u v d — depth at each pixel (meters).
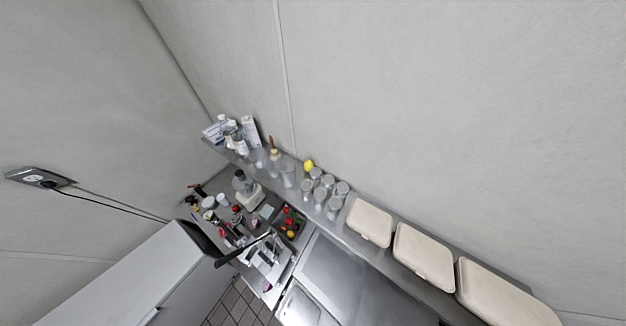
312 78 0.529
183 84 1.188
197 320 1.496
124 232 1.235
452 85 0.340
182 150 1.335
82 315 1.049
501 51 0.287
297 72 0.551
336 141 0.642
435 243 0.545
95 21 0.856
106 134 0.989
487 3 0.269
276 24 0.491
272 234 0.959
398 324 0.834
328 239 1.104
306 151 0.823
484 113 0.340
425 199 0.556
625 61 0.254
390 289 0.924
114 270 1.183
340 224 0.661
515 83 0.300
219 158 1.665
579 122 0.297
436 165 0.460
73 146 0.926
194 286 1.286
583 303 0.488
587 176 0.331
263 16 0.504
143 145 1.128
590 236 0.386
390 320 0.842
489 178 0.408
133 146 1.091
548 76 0.282
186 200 1.424
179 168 1.367
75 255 1.098
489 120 0.343
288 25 0.471
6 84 0.774
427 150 0.448
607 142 0.298
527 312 0.448
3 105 0.784
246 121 0.849
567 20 0.252
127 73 0.970
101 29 0.873
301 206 0.717
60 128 0.882
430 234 0.637
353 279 0.952
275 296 1.018
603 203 0.345
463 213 0.506
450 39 0.306
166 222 1.450
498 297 0.462
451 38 0.305
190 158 1.413
